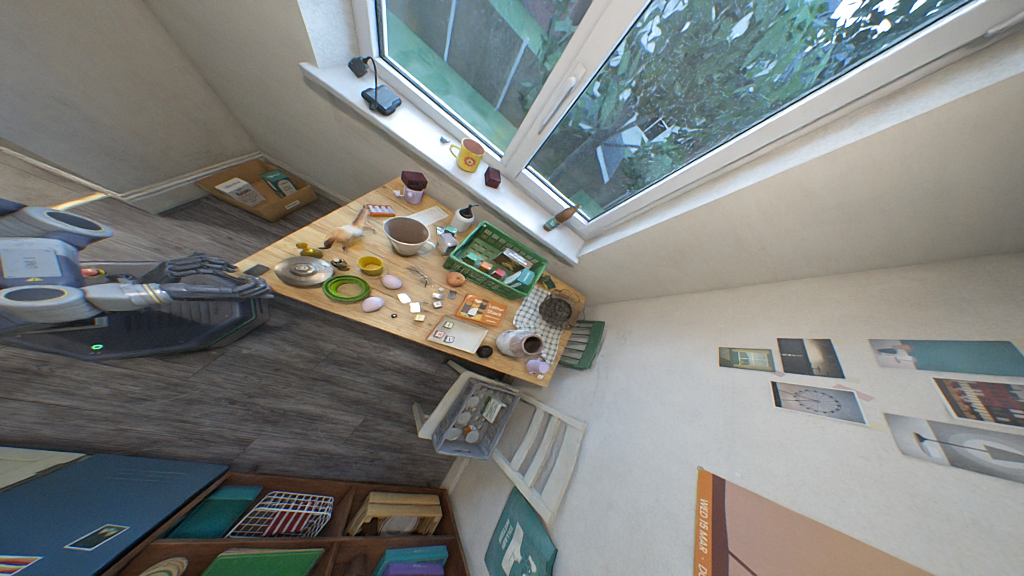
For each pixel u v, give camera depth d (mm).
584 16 458
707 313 877
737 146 555
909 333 497
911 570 338
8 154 824
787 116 480
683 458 623
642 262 920
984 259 494
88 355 694
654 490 620
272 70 674
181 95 790
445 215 974
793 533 426
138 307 406
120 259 901
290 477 932
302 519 911
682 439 655
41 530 527
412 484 1238
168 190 948
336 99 693
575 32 482
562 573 636
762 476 504
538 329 1103
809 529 417
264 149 1100
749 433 565
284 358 1085
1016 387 377
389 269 800
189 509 681
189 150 916
